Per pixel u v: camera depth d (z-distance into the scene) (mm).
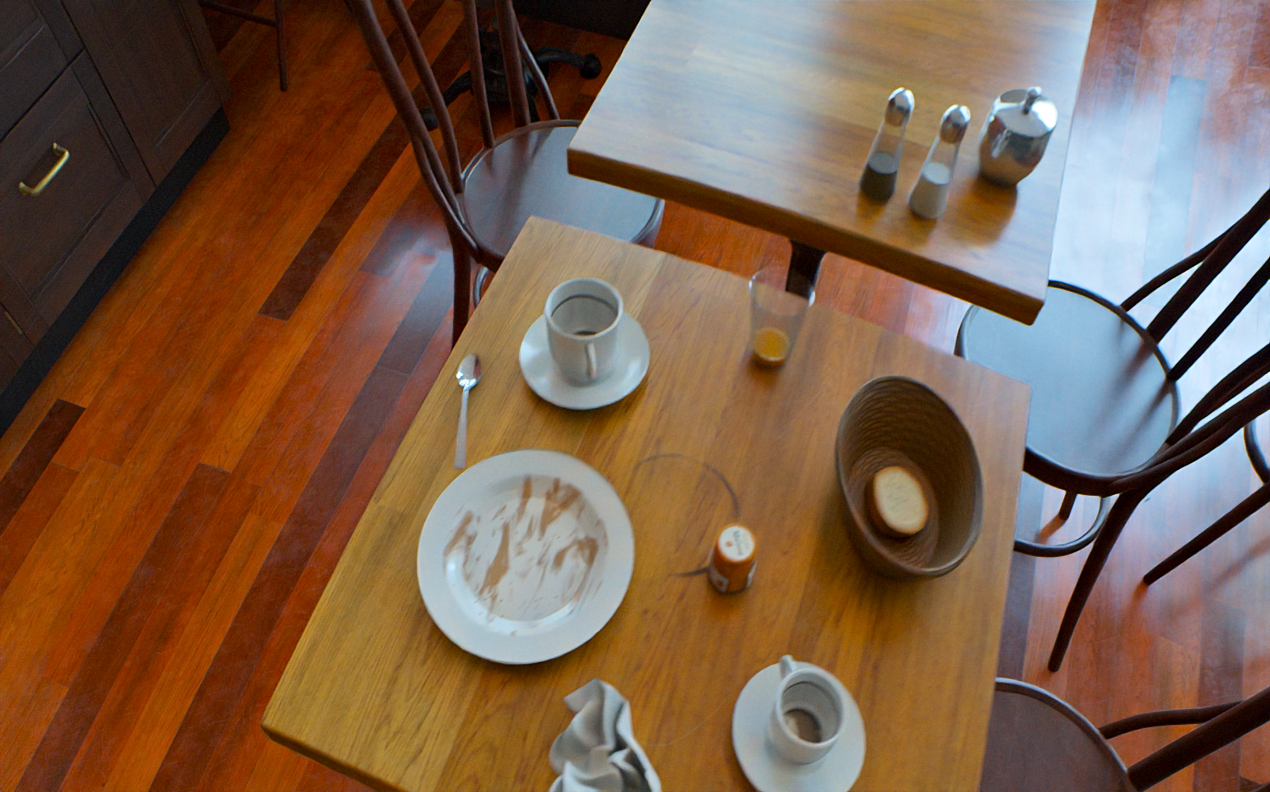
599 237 869
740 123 932
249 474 1702
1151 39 2200
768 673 671
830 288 1864
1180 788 1442
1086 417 1161
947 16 1009
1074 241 1933
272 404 1767
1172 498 1663
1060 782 969
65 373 1827
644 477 754
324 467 1701
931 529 729
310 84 2186
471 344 815
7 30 1503
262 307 1875
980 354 1200
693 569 721
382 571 726
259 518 1662
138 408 1780
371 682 690
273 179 2043
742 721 658
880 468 752
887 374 799
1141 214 1966
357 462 1702
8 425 1771
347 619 710
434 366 1789
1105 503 1343
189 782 1472
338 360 1805
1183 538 1628
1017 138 834
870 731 670
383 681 690
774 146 916
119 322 1879
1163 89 2128
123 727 1511
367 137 2093
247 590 1604
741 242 1918
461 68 2194
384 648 700
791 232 896
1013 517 740
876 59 979
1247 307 1852
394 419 1739
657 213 1299
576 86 2153
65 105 1625
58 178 1658
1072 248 1924
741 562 671
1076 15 1004
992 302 857
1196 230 1943
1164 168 2023
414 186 2013
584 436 772
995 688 1007
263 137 2108
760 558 724
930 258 851
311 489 1682
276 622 1578
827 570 720
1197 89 2123
